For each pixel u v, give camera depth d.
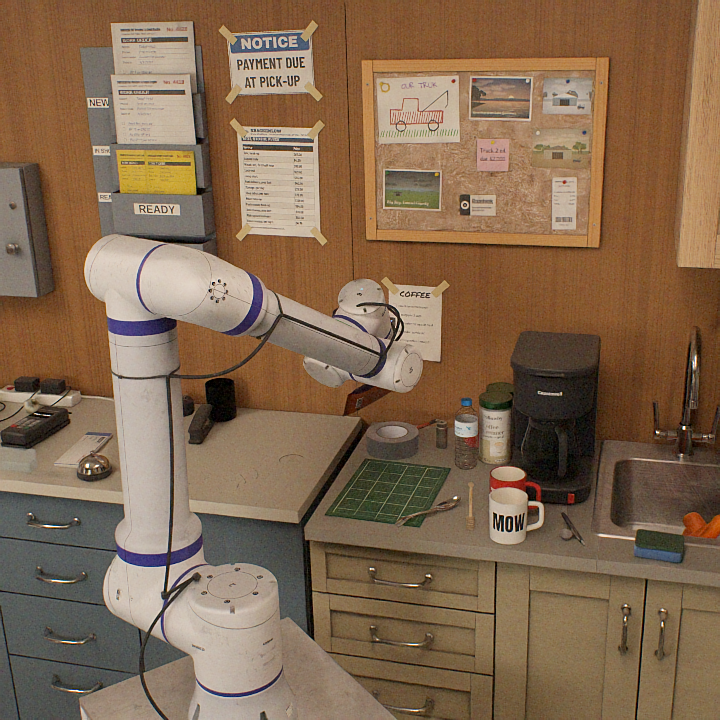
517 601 2.179
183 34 2.541
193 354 2.851
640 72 2.298
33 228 2.775
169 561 1.769
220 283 1.602
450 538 2.165
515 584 2.166
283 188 2.613
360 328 2.151
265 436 2.671
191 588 1.765
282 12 2.465
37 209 2.788
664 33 2.258
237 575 1.797
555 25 2.312
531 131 2.392
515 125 2.397
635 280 2.458
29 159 2.781
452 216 2.510
